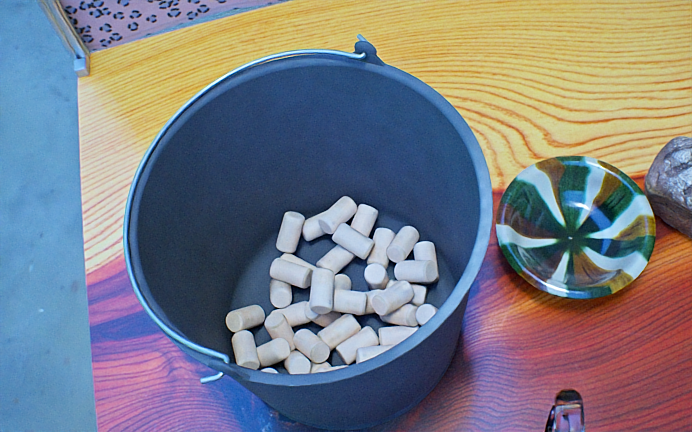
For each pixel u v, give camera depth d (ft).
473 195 2.180
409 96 2.267
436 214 2.682
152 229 2.223
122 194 3.195
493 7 3.438
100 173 3.254
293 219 2.832
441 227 2.705
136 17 3.463
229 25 3.548
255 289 2.913
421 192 2.668
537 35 3.344
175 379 2.812
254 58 3.443
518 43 3.334
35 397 5.640
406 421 2.661
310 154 2.682
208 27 3.556
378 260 2.814
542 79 3.237
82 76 3.501
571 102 3.172
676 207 2.694
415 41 3.393
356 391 2.095
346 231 2.792
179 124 2.247
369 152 2.644
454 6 3.462
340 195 2.904
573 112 3.149
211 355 1.873
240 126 2.442
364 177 2.786
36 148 6.682
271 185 2.747
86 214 3.170
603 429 2.574
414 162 2.550
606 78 3.208
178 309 2.260
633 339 2.703
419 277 2.698
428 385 2.557
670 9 3.342
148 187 2.193
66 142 6.673
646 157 3.023
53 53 7.169
